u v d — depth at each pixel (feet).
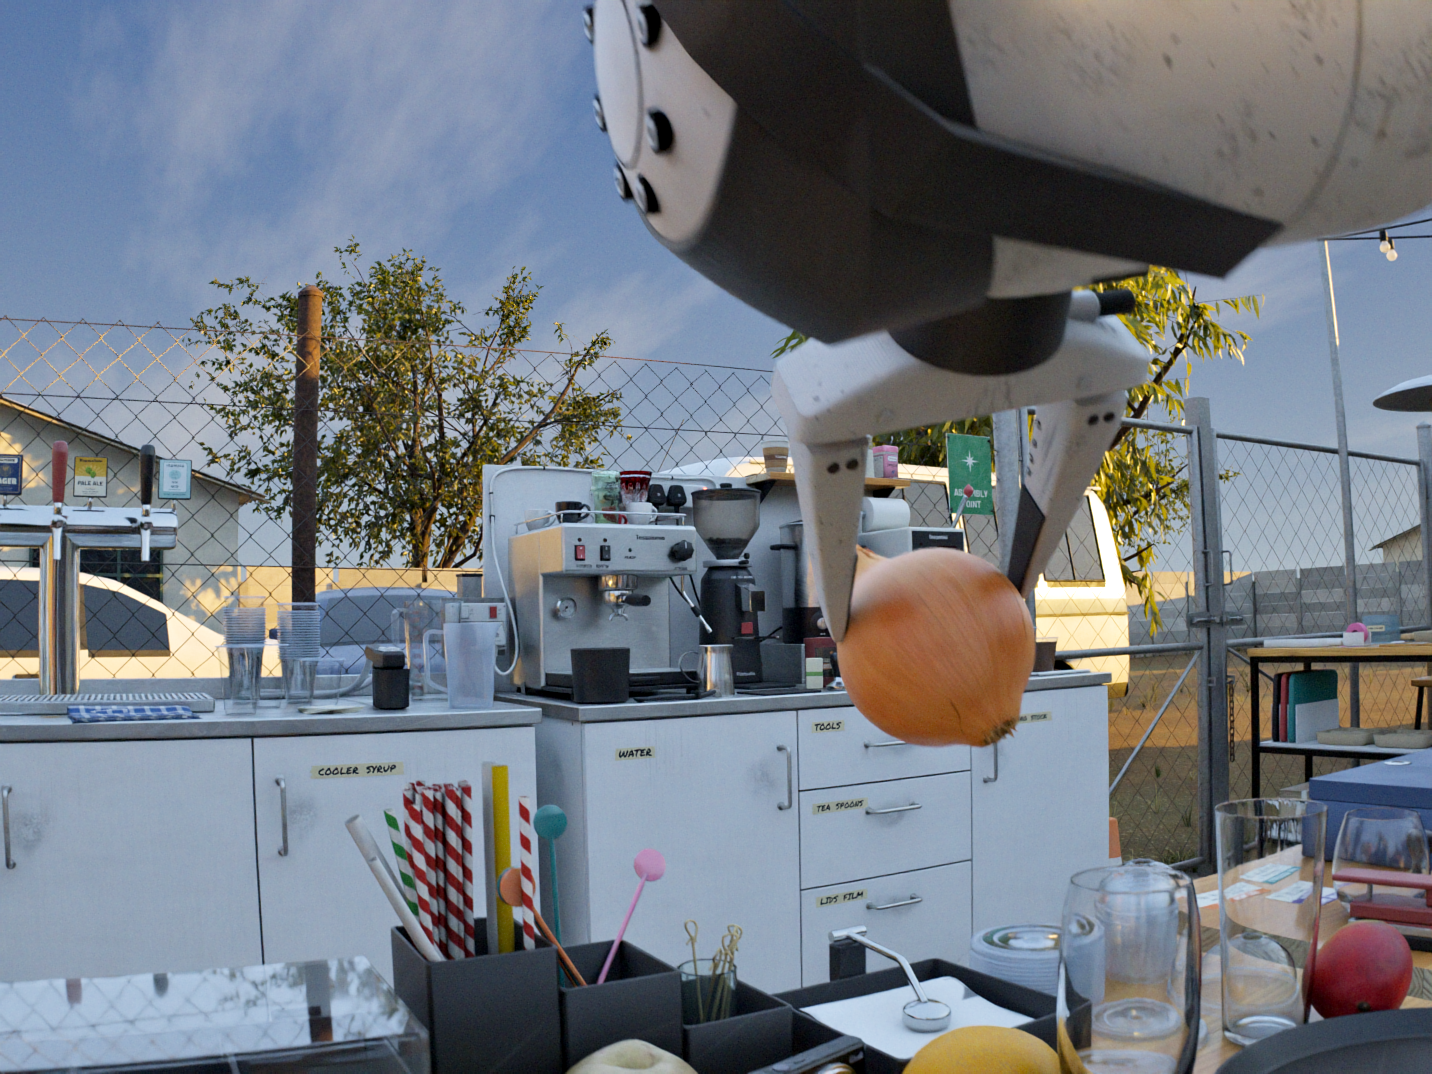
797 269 0.556
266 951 6.224
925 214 0.511
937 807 8.722
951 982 2.482
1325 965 2.281
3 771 5.587
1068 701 9.507
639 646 8.801
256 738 6.319
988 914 8.916
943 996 2.423
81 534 7.112
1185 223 0.587
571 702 7.726
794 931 8.005
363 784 6.607
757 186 0.524
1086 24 0.485
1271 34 0.516
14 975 5.495
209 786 6.157
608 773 7.399
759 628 10.413
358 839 1.888
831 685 8.494
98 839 5.815
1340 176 0.592
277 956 6.252
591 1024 1.980
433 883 1.989
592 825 7.314
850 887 8.269
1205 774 13.789
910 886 8.543
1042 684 9.339
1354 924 2.353
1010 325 1.077
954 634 1.384
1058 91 0.499
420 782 2.105
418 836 1.894
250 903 6.208
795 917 8.017
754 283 0.590
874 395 1.150
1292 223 0.629
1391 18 0.531
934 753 8.742
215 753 6.192
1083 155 0.526
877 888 8.389
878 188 0.496
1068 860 9.399
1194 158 0.548
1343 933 2.334
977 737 1.417
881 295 0.561
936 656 1.383
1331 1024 2.159
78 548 7.173
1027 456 12.530
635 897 2.352
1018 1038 1.864
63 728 5.759
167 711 6.405
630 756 7.483
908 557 1.480
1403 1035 2.124
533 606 8.557
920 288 0.568
